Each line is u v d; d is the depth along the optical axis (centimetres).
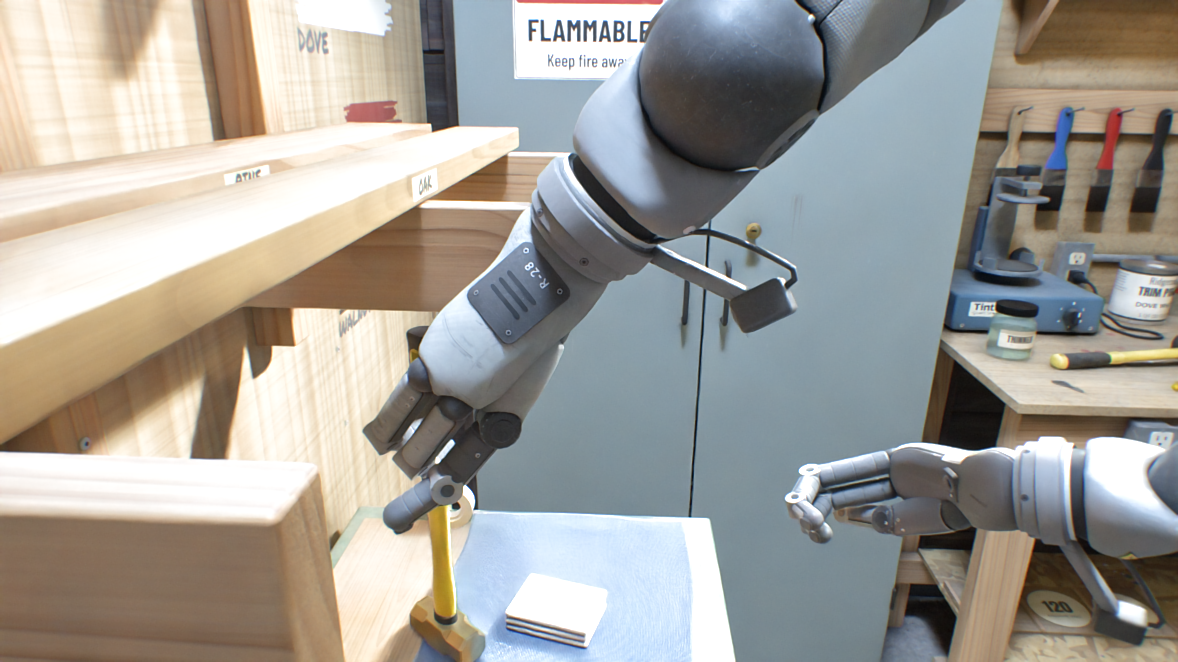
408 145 52.2
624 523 89.8
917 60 123.2
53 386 14.4
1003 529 47.3
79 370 15.1
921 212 131.8
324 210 27.2
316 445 85.8
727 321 136.4
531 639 70.9
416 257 40.7
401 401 36.8
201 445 62.3
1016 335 137.9
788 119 29.7
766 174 130.6
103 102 49.7
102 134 49.7
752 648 166.7
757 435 148.3
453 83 168.5
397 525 37.2
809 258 135.5
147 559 11.7
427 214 39.8
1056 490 43.3
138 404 54.1
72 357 14.9
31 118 43.7
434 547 65.9
